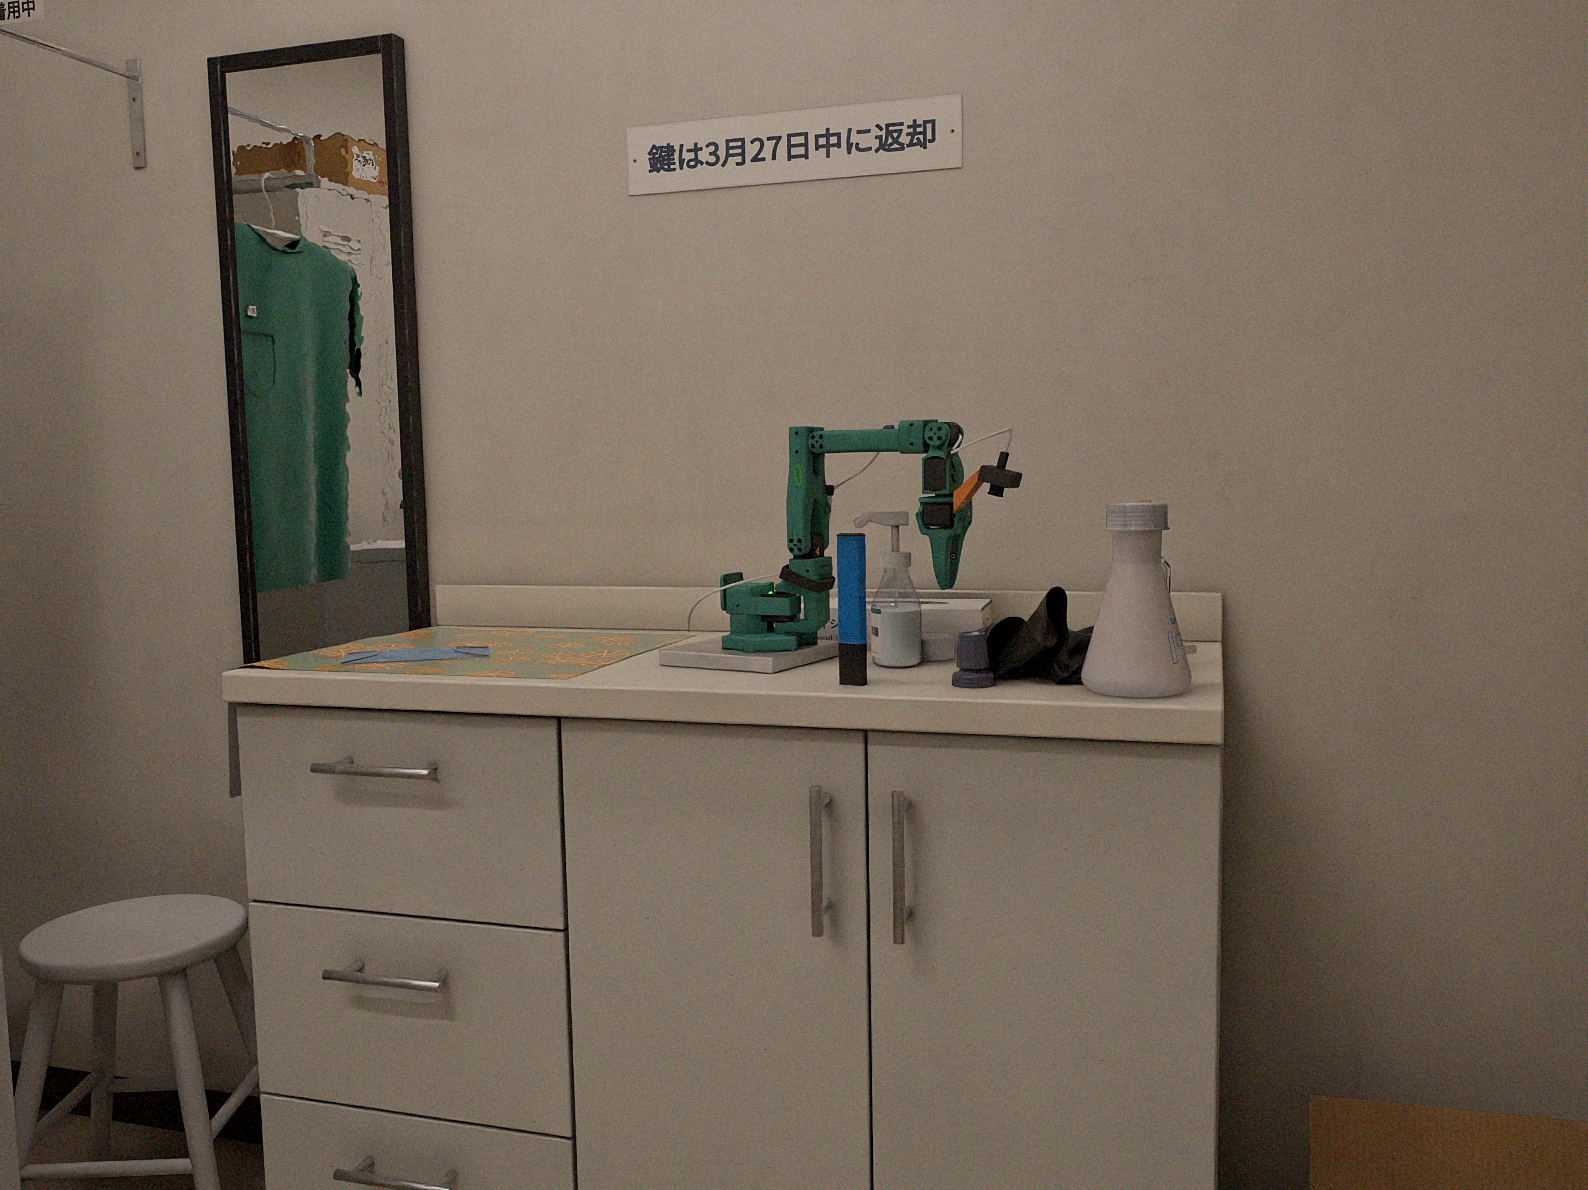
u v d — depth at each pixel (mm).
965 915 1309
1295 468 1593
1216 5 1568
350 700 1474
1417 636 1572
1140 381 1636
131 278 2070
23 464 2172
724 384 1798
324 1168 1575
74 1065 2270
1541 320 1500
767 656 1445
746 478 1802
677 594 1828
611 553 1873
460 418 1923
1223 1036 1687
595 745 1411
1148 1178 1281
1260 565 1616
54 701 2203
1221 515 1624
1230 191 1584
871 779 1323
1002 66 1648
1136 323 1631
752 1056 1393
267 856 1554
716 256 1783
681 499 1833
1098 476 1663
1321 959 1642
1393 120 1524
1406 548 1566
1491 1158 1497
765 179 1750
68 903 2238
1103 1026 1279
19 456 2172
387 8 1892
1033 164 1648
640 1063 1434
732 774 1368
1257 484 1608
